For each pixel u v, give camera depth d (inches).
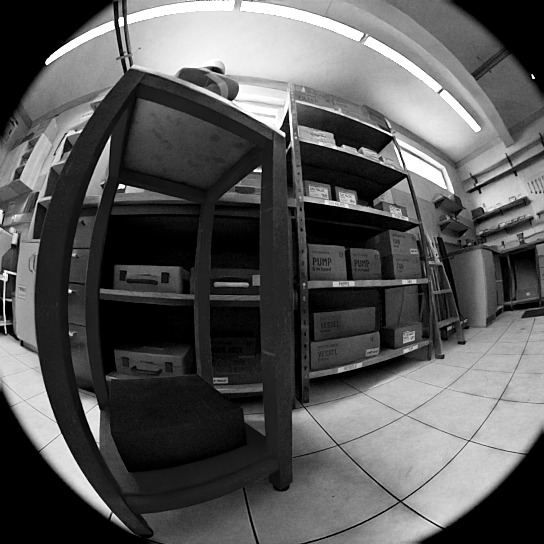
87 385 18.80
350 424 21.20
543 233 43.60
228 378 26.94
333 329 35.24
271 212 14.30
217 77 18.24
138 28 22.62
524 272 59.57
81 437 3.09
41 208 27.31
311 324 35.29
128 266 26.56
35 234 26.03
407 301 65.95
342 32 38.39
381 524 3.90
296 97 45.15
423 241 44.59
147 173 19.50
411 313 65.67
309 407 27.78
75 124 40.45
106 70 34.41
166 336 43.38
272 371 12.35
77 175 5.32
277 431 11.22
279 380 12.21
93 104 35.26
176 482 6.05
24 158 22.86
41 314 3.67
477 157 86.93
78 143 5.07
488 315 51.26
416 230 74.65
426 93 59.49
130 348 25.54
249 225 39.41
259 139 15.24
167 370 25.04
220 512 6.45
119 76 41.90
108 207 16.01
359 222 49.54
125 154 15.20
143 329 39.29
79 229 21.70
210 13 28.46
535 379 8.84
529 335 23.57
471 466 5.20
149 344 30.66
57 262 4.64
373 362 34.43
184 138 15.42
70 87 28.51
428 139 92.39
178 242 46.37
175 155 17.57
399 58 43.99
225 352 37.74
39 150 27.53
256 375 28.32
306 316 32.39
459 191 101.69
